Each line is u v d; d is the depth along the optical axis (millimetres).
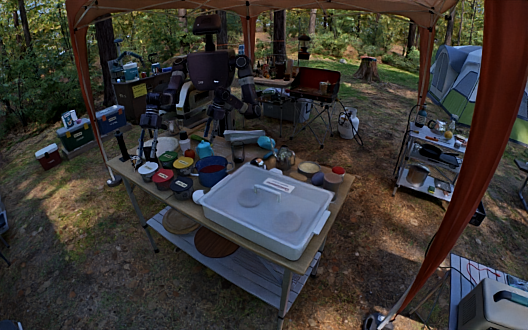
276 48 8451
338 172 999
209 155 1190
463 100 4342
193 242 1455
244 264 1317
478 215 1746
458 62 4798
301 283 1204
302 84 3192
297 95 2975
